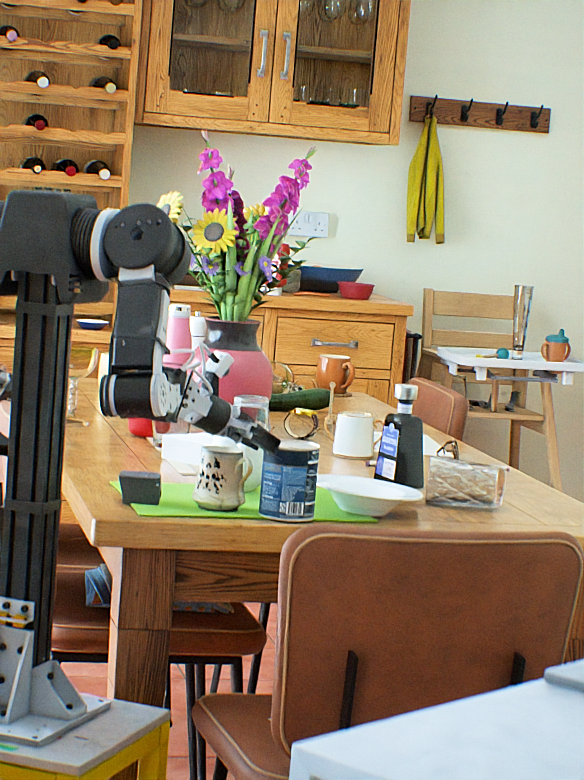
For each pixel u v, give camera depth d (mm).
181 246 2590
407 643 2514
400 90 6148
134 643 2850
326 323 5917
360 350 5953
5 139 6001
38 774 2530
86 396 4181
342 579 2475
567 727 1526
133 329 2518
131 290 2543
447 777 1371
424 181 6454
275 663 2520
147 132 6312
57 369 2652
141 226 2561
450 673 2542
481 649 2546
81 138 5872
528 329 6706
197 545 2795
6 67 6086
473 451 3794
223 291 3765
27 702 2680
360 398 4566
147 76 5958
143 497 2889
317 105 6093
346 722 2491
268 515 2859
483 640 2543
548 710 1573
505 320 6682
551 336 6081
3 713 2647
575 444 6803
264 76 6042
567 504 3228
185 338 4193
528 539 2532
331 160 6466
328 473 3360
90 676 4669
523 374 6439
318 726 2527
